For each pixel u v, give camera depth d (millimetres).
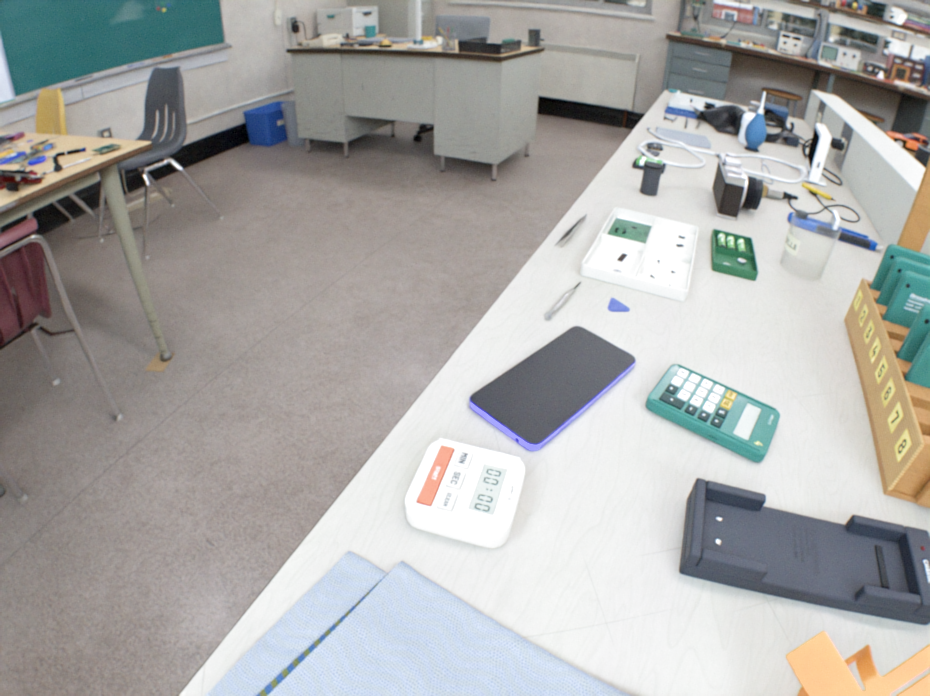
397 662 268
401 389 1599
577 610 301
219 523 1177
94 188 2769
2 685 768
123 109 2788
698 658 271
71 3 2218
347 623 286
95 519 1142
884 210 811
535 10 4166
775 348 526
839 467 389
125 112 2808
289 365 1674
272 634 278
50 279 2118
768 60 3582
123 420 1431
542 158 3511
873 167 900
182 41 2985
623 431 428
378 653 272
